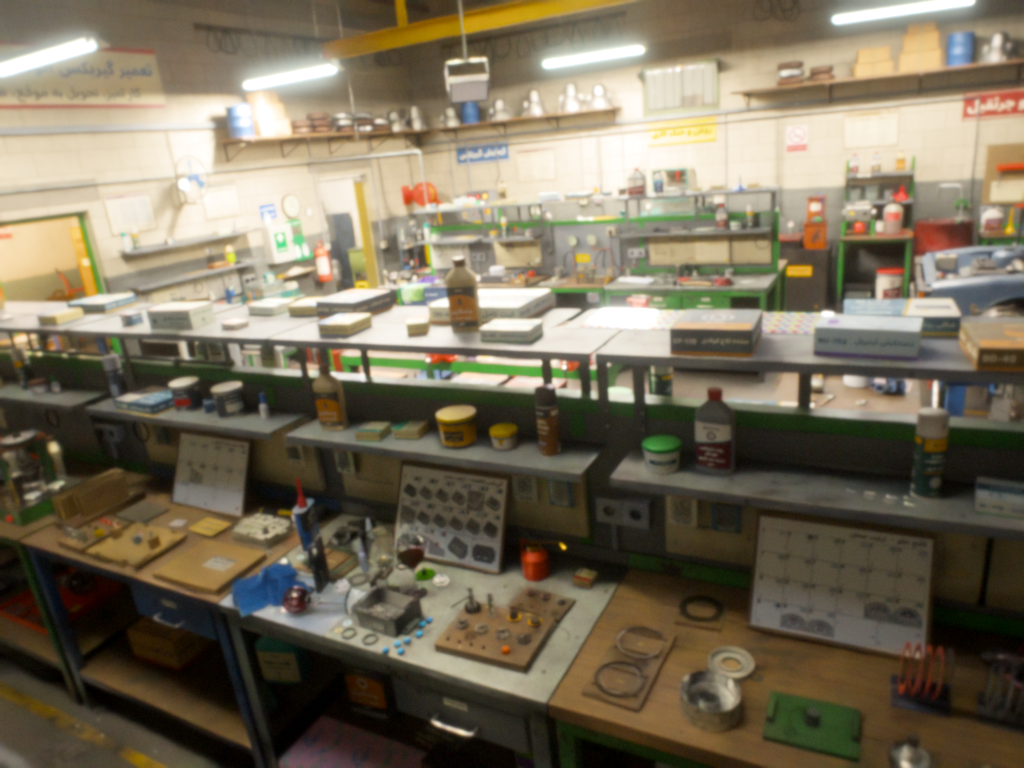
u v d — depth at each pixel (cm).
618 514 218.0
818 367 161.4
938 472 162.1
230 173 778.2
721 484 182.2
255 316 282.4
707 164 898.4
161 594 248.2
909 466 179.0
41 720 309.9
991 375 145.7
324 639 209.6
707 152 893.7
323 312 262.5
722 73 855.9
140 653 309.1
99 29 638.0
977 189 774.9
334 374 267.7
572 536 235.5
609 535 228.6
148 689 291.1
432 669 191.3
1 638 335.9
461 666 190.8
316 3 873.5
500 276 744.8
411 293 781.1
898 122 788.5
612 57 909.0
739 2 822.6
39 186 601.7
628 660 185.1
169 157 710.8
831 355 165.1
